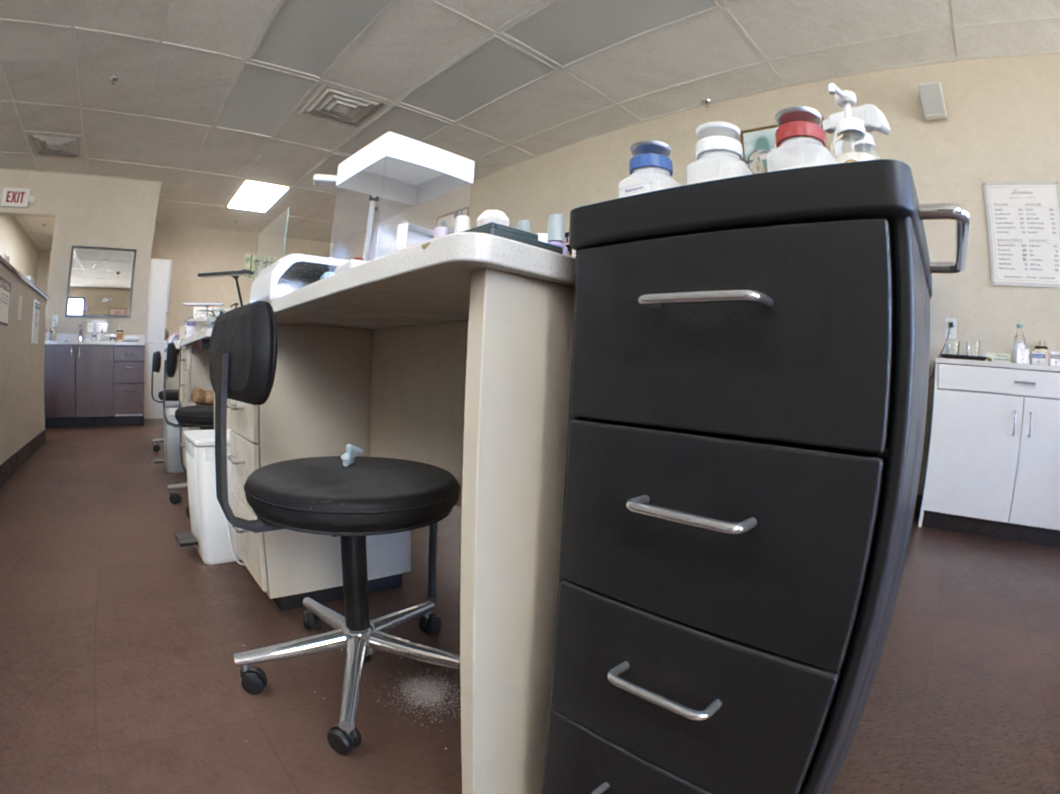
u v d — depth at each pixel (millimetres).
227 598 1184
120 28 1894
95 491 1927
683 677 400
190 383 2214
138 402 4260
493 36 2574
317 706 812
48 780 426
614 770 452
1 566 997
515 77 3079
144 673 773
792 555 336
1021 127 1695
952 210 290
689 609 399
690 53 2584
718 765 368
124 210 4236
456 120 3768
